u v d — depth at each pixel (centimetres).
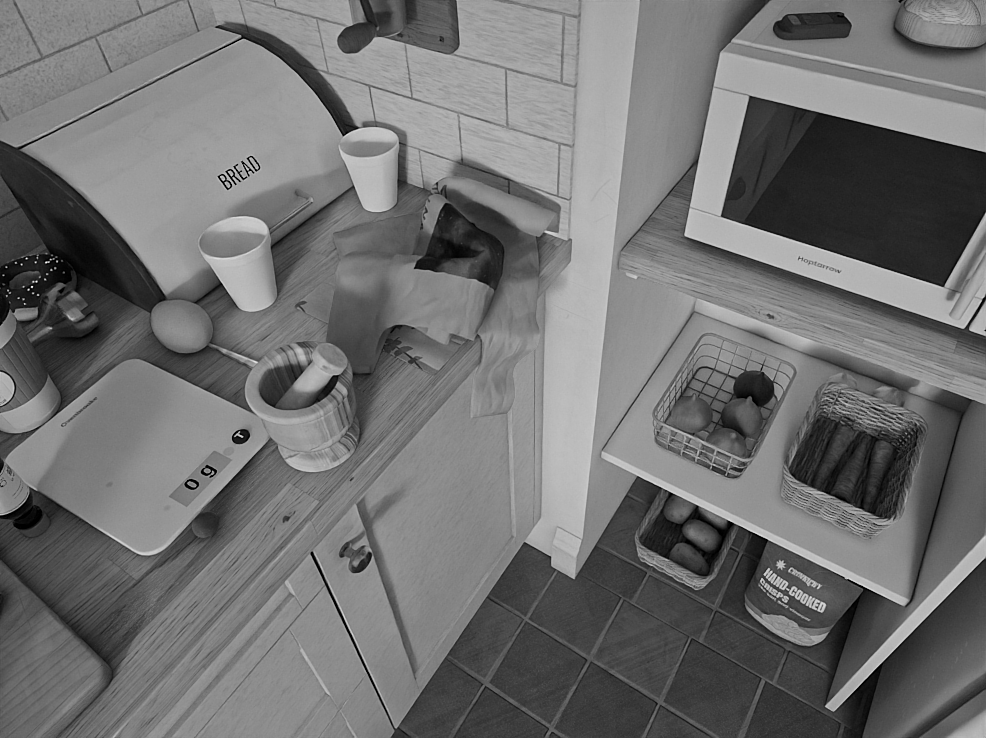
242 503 68.7
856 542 117.0
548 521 151.9
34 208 86.5
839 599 131.6
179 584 63.2
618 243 93.5
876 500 121.4
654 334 131.9
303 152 96.2
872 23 79.3
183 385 77.0
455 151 96.0
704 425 129.0
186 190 85.2
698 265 92.3
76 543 66.4
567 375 115.3
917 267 80.1
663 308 130.0
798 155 79.5
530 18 77.0
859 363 140.6
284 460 72.0
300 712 91.6
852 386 135.5
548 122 84.4
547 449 133.4
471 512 116.8
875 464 123.4
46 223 87.6
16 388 71.4
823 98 73.4
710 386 140.7
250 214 91.1
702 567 154.0
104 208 79.5
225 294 89.8
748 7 102.0
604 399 119.1
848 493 118.6
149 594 62.7
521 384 111.3
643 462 129.0
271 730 86.8
